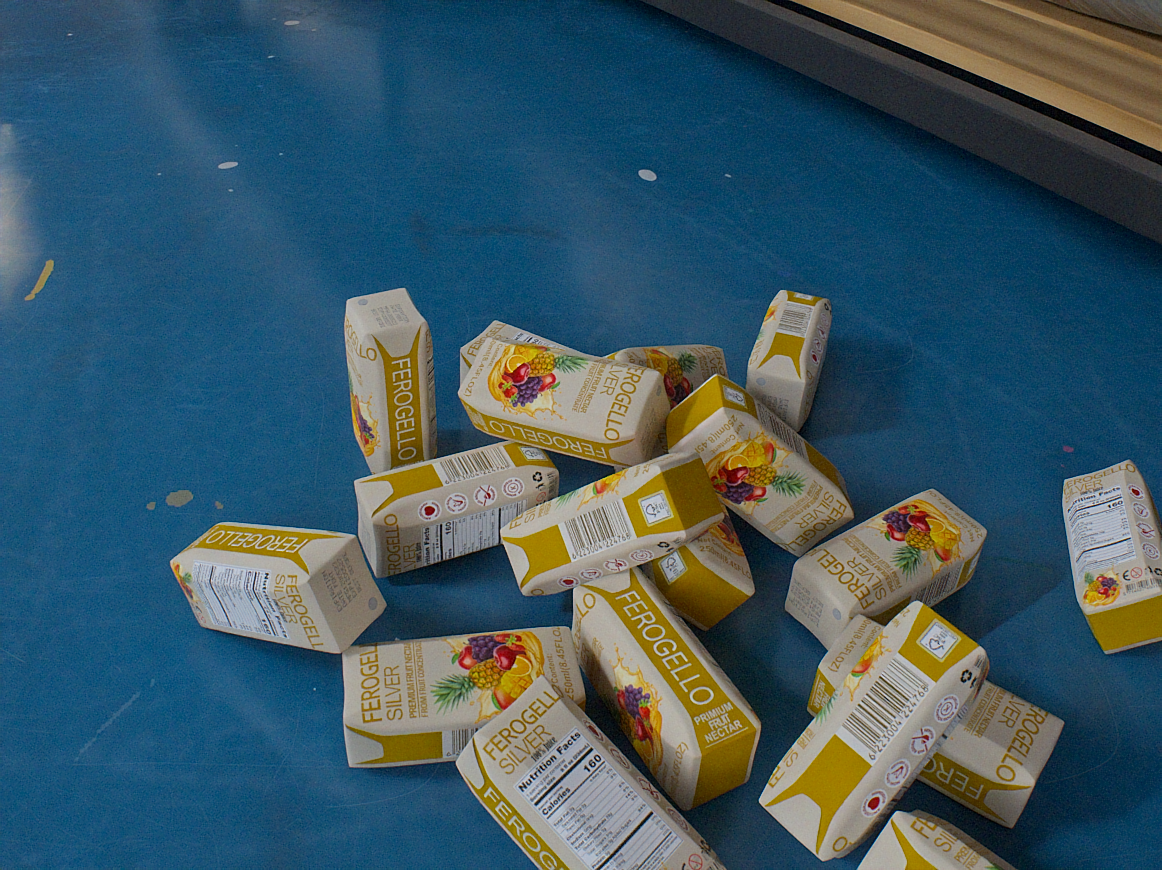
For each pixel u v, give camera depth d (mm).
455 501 531
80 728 444
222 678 475
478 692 429
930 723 383
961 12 918
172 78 1162
